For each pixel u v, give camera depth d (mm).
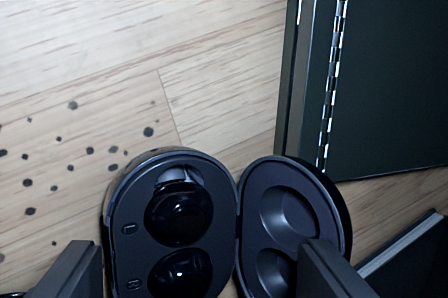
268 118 171
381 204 219
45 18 125
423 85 180
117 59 138
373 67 165
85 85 137
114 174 151
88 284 92
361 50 159
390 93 173
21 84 128
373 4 155
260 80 164
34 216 143
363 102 168
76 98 137
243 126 167
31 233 144
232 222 151
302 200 142
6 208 138
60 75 132
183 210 131
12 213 139
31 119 133
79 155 143
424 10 166
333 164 172
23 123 132
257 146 173
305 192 130
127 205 131
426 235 226
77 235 152
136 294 143
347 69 159
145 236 137
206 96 156
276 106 171
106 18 133
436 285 248
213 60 153
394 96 174
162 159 133
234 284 193
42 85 131
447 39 177
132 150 151
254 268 158
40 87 131
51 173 141
